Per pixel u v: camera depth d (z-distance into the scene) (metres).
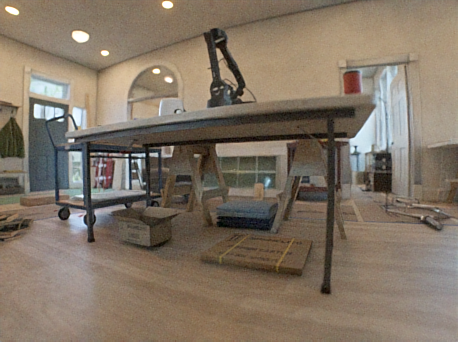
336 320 0.698
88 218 1.484
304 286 0.944
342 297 0.833
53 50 4.495
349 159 3.386
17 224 1.559
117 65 5.439
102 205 1.590
